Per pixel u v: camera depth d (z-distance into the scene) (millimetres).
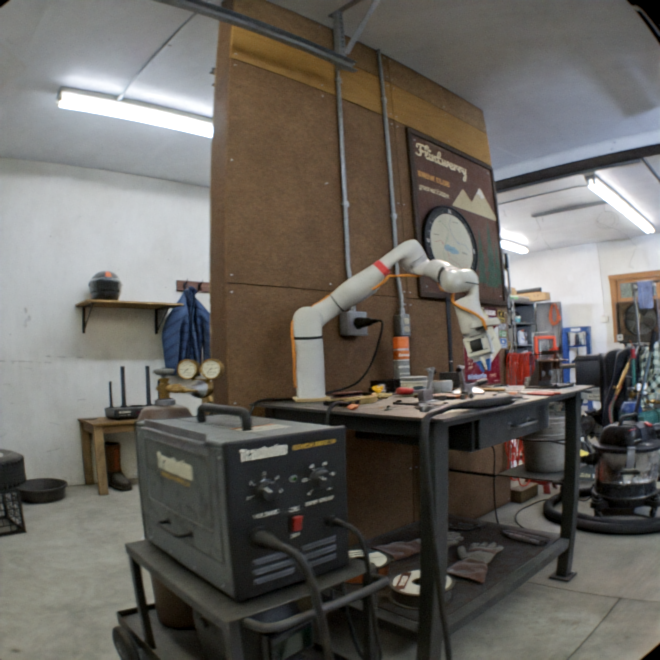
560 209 5138
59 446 3381
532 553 1587
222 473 855
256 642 938
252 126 1765
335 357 1957
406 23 2044
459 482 2462
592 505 2297
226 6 1781
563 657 1107
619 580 1548
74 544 2197
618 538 1984
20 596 1522
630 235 6253
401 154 2332
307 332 1651
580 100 2689
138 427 1161
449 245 2483
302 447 954
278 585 890
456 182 2617
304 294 1877
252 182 1753
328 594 1407
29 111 2576
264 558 874
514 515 2563
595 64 2225
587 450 3485
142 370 3876
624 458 2245
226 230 1672
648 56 1995
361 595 868
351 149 2104
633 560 1700
